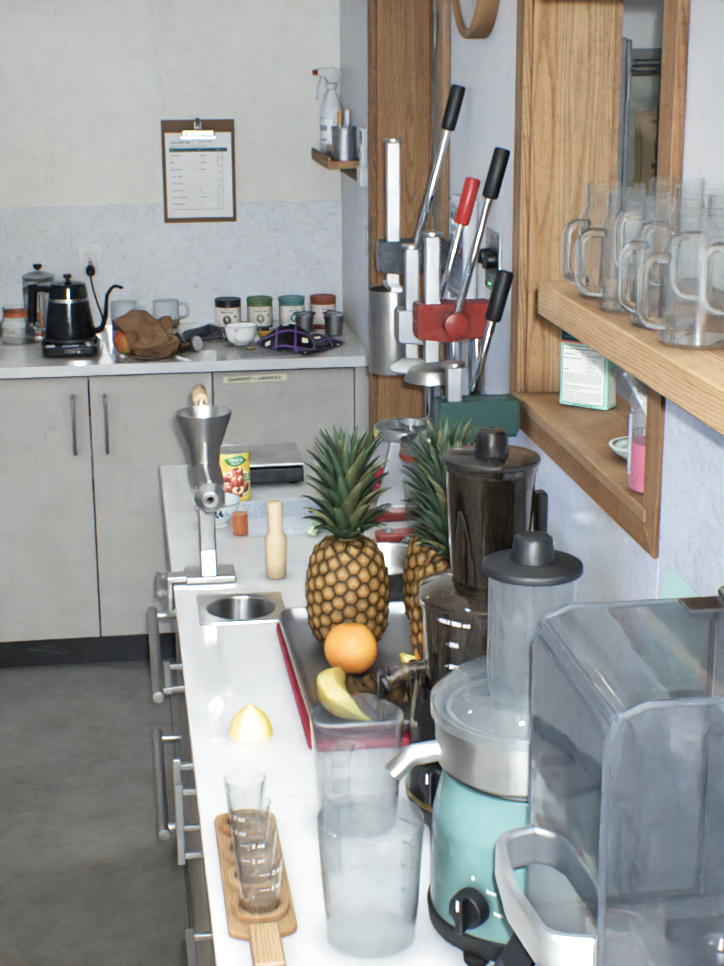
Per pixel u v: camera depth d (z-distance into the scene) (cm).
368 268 462.4
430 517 232.2
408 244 317.1
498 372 314.4
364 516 239.5
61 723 449.7
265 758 212.3
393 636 250.2
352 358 472.3
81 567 478.9
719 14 192.4
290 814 197.1
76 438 465.1
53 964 333.7
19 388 462.7
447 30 344.3
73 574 479.1
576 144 282.9
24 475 469.4
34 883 365.4
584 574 256.0
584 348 278.4
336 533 240.3
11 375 459.5
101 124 509.3
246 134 516.4
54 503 472.8
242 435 475.6
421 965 165.2
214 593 274.5
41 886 364.1
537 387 293.3
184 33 505.8
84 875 368.8
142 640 493.2
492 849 161.2
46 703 463.1
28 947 339.9
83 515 474.9
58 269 517.7
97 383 465.6
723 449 193.8
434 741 166.0
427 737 189.2
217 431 273.7
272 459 341.5
